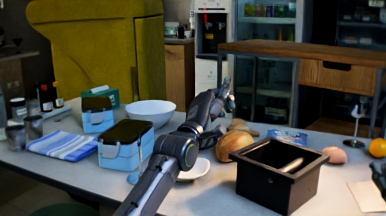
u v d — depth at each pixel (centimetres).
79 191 89.8
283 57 195.7
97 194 87.3
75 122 142.5
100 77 196.3
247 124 138.8
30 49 410.2
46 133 129.9
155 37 222.7
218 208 81.0
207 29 339.1
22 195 224.8
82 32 189.3
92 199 88.2
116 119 146.1
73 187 90.8
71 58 195.8
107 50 191.5
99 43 190.6
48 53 437.1
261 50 204.1
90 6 183.3
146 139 107.4
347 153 109.5
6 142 120.5
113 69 194.5
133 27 185.6
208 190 89.3
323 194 85.5
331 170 98.3
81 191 89.4
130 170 99.6
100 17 184.8
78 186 91.0
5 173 255.2
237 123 131.4
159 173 64.5
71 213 126.9
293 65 279.2
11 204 213.1
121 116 150.1
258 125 137.5
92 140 118.4
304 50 194.7
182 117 148.2
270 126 136.2
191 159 70.4
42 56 428.9
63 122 142.5
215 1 314.2
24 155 109.8
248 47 209.5
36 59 420.9
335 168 99.4
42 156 109.3
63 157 106.3
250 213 78.7
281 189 76.2
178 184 92.5
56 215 125.2
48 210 128.1
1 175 251.8
